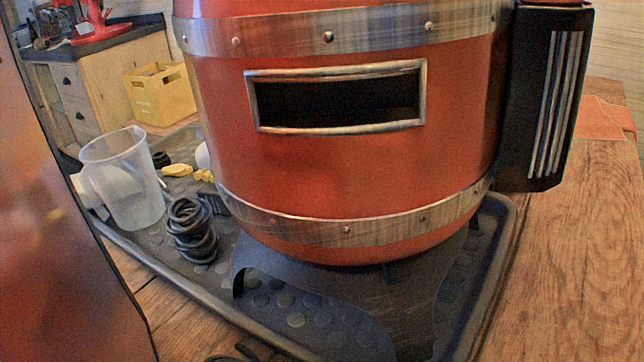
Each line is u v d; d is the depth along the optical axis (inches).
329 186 10.08
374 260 11.64
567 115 11.39
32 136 9.08
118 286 13.32
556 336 13.71
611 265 16.30
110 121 75.55
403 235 10.96
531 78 10.68
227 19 8.27
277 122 9.67
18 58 9.49
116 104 75.84
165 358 14.71
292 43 8.03
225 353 14.87
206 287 18.06
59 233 8.65
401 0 7.60
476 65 9.35
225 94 9.92
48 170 9.70
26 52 85.61
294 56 8.18
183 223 20.10
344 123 9.23
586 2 10.11
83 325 7.53
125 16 88.27
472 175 11.24
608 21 36.28
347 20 7.65
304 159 9.86
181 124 71.14
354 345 14.68
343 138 9.20
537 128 11.49
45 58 74.04
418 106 8.97
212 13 8.52
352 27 7.72
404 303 13.20
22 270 5.55
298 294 17.29
